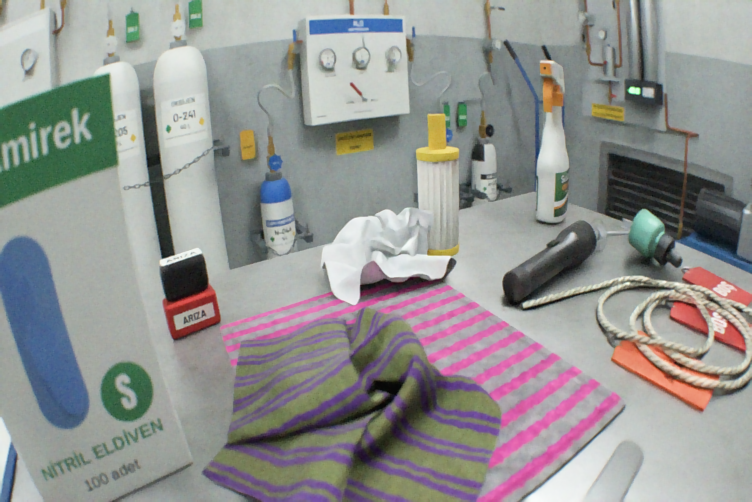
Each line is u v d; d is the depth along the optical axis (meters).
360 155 2.020
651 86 1.685
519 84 2.405
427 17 2.000
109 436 0.208
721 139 1.457
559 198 0.620
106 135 0.183
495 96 2.334
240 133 1.686
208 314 0.417
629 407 0.265
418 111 2.113
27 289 0.162
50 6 1.126
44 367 0.170
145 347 0.220
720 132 1.453
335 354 0.319
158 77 1.306
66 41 1.217
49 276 0.172
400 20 1.819
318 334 0.368
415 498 0.218
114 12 1.297
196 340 0.400
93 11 1.245
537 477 0.224
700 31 1.402
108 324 0.201
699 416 0.233
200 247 1.503
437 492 0.223
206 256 1.524
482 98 2.291
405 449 0.256
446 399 0.292
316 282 0.507
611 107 2.050
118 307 0.205
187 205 1.444
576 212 0.683
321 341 0.356
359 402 0.265
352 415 0.267
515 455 0.243
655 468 0.208
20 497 0.187
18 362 0.161
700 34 1.408
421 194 0.542
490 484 0.226
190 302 0.403
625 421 0.253
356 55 1.746
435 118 0.518
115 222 0.196
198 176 1.441
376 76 1.838
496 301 0.435
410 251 0.511
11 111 0.140
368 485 0.231
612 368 0.310
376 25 1.771
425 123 2.150
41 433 0.173
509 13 2.243
